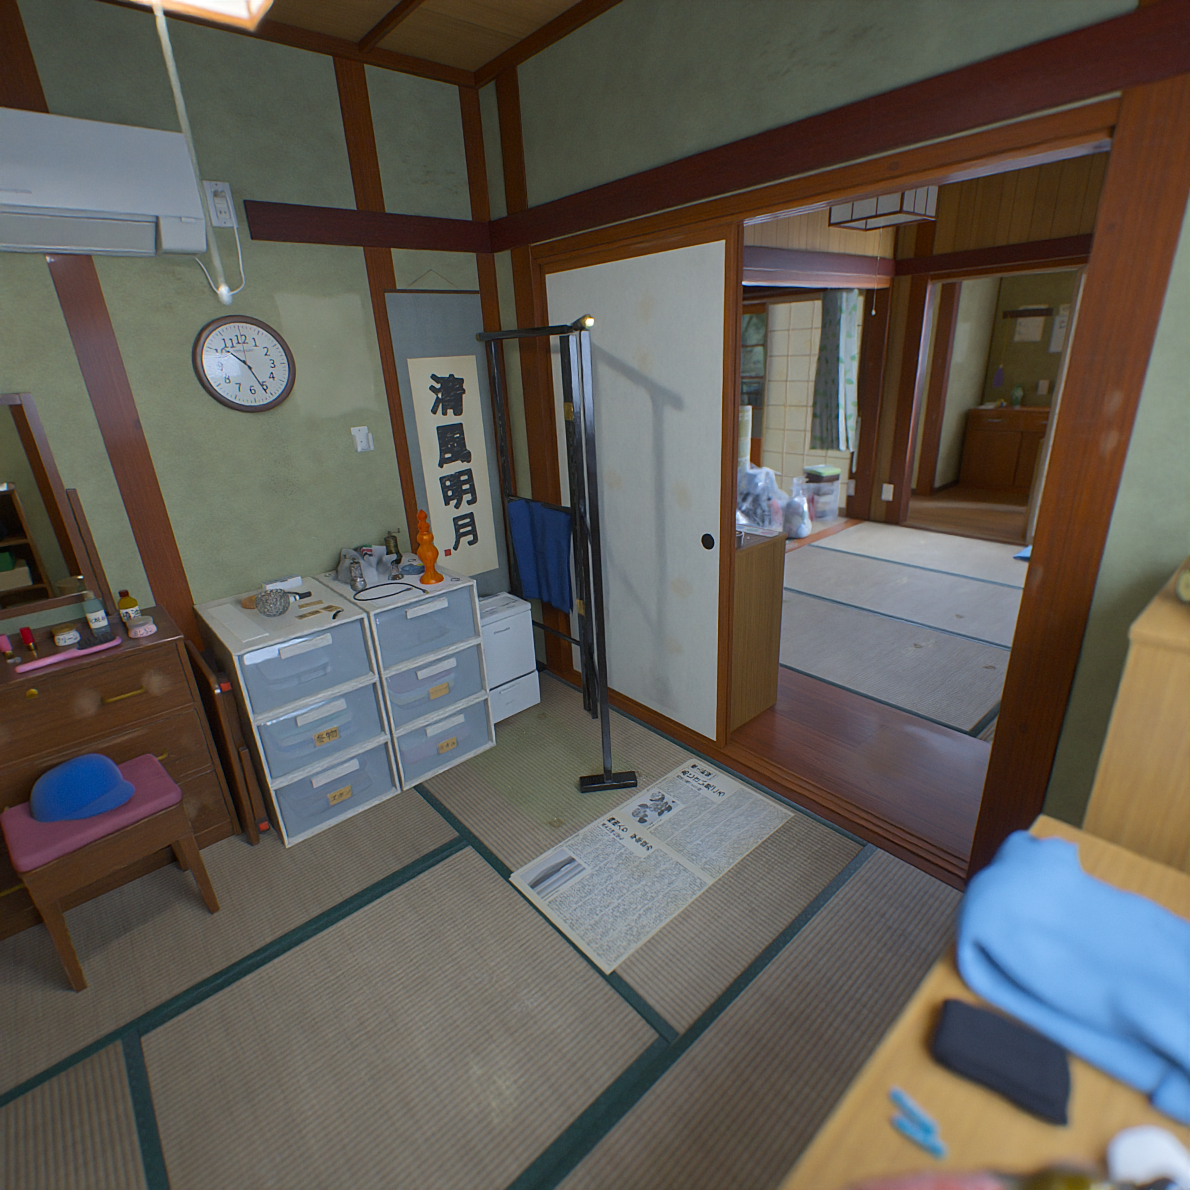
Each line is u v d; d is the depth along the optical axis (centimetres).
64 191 156.9
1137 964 73.6
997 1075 63.2
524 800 219.4
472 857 195.9
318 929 173.8
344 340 229.0
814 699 271.1
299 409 224.6
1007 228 407.5
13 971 166.2
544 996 152.5
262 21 95.9
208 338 199.7
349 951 166.9
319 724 208.5
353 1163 122.7
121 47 173.9
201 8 93.3
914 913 168.9
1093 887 81.3
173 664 186.0
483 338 254.3
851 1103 63.7
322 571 243.2
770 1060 136.3
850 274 426.7
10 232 159.9
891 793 213.3
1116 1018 65.6
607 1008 149.0
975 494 591.3
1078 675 142.3
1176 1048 61.5
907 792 213.4
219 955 167.6
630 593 256.3
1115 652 136.0
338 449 236.5
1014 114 122.9
